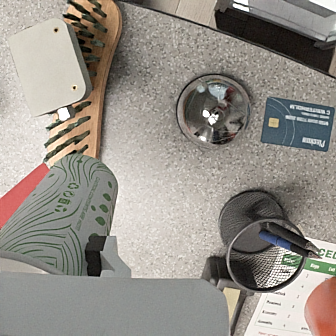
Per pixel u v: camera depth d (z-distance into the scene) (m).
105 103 0.415
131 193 0.437
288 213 0.434
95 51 0.384
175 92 0.408
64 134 0.384
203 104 0.364
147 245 0.452
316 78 0.396
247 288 0.352
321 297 0.426
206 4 1.229
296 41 1.241
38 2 0.390
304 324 0.469
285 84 0.400
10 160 0.435
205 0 1.225
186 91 0.381
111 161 0.430
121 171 0.432
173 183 0.432
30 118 0.422
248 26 1.239
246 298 0.463
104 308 0.128
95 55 0.385
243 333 0.477
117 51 0.400
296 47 1.246
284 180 0.425
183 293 0.137
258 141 0.416
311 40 1.237
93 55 0.358
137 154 0.426
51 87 0.319
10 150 0.433
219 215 0.435
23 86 0.319
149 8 0.388
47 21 0.305
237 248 0.444
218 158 0.423
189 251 0.451
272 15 1.098
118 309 0.128
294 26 1.102
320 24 1.084
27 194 0.442
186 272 0.458
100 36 0.380
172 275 0.460
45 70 0.315
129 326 0.120
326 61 1.251
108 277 0.147
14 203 0.446
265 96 0.404
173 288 0.139
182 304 0.131
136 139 0.422
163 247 0.451
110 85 0.410
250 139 0.416
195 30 0.391
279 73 0.397
